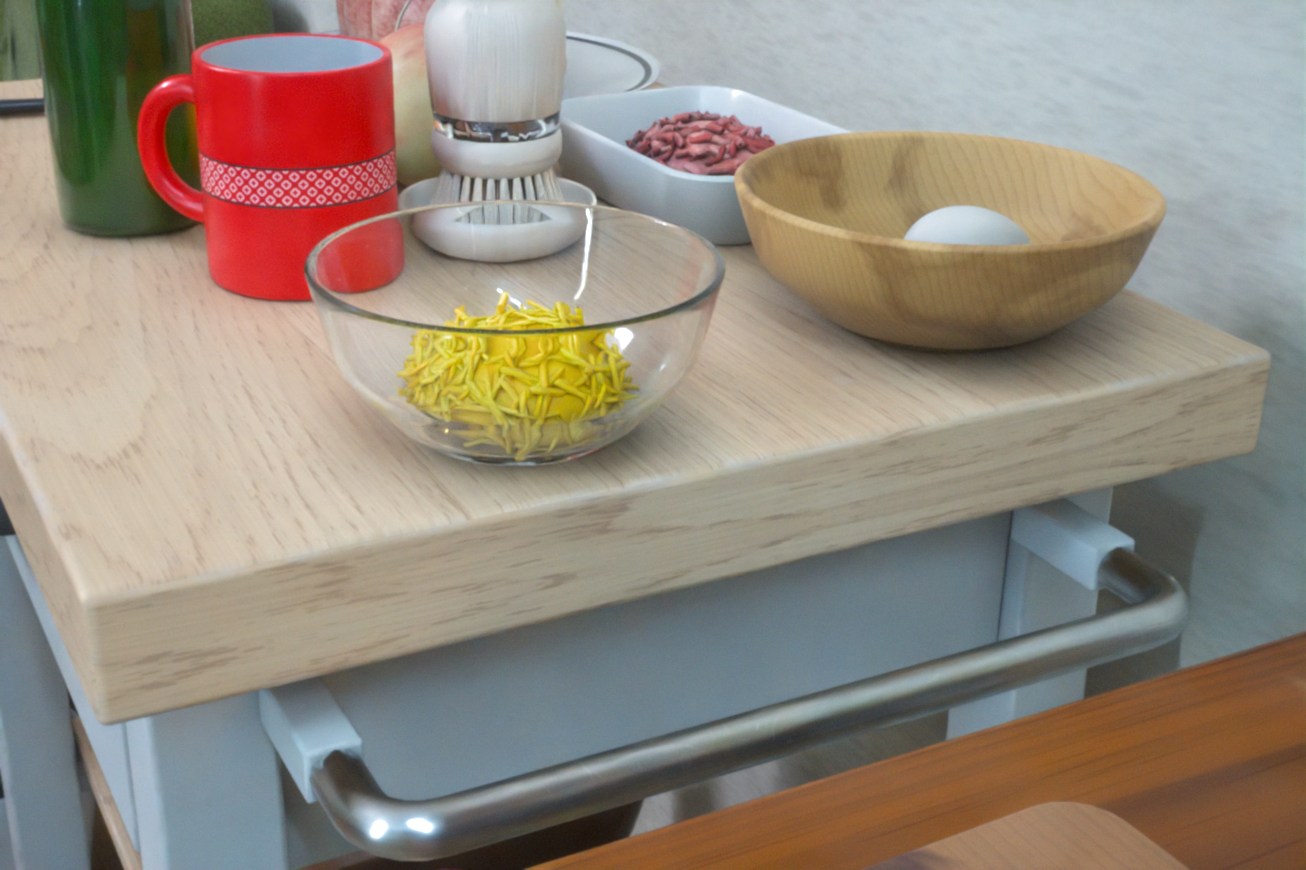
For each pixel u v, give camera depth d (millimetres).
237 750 600
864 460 615
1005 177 767
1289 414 775
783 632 717
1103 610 911
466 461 585
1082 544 697
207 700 527
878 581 732
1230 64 771
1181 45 794
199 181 881
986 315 645
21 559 826
